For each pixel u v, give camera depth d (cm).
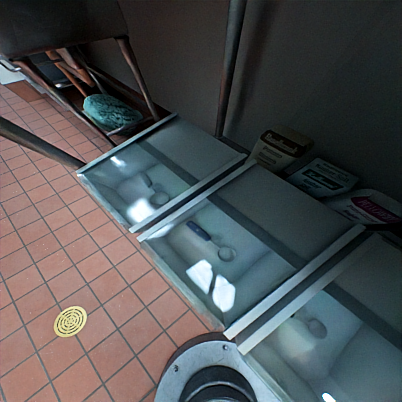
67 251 66.2
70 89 124.9
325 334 29.2
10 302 57.3
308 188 39.1
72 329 53.9
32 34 37.1
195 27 40.8
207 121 71.7
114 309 56.8
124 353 51.2
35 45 38.7
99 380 48.1
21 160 89.7
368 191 31.6
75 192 80.1
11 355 50.5
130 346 52.0
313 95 34.5
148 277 62.0
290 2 26.2
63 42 41.0
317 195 39.0
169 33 47.8
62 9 36.6
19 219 72.6
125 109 82.3
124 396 46.6
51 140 97.9
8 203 76.5
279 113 43.7
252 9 30.2
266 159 39.7
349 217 35.8
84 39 42.8
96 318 55.5
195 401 38.8
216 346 49.1
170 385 44.9
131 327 54.4
